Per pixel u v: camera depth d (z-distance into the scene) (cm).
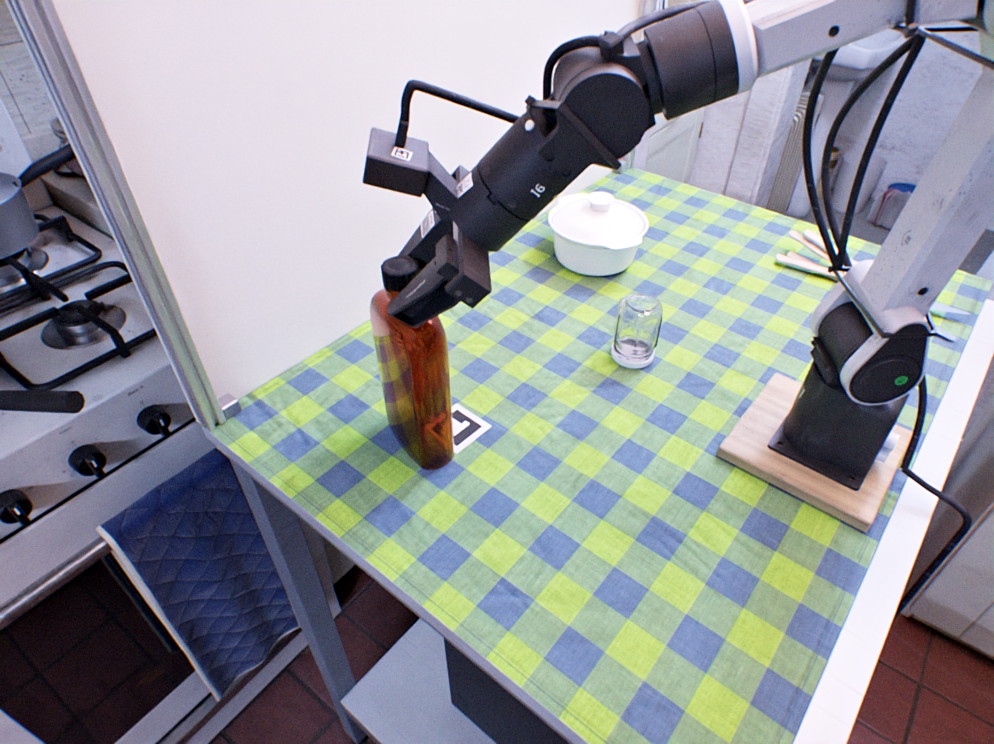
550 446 66.5
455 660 97.1
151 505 80.2
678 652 50.6
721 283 89.7
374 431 67.7
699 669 49.6
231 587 96.0
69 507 77.7
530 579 55.1
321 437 66.9
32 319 80.8
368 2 62.5
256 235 63.7
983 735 130.6
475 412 70.0
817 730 46.8
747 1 44.5
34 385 75.4
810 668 49.8
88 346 83.5
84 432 75.9
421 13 68.0
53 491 75.9
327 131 65.1
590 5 90.3
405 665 115.9
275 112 59.7
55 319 83.6
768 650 50.8
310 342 75.7
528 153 43.3
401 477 63.1
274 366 72.9
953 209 46.1
